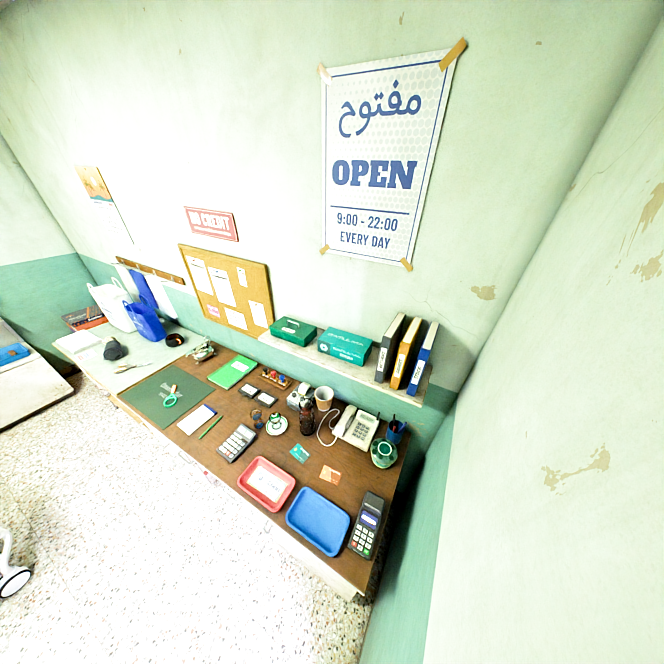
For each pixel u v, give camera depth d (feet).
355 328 3.183
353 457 3.387
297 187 2.540
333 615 3.764
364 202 2.266
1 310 6.179
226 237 3.468
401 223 2.202
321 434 3.669
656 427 0.533
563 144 1.504
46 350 7.140
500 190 1.761
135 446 5.932
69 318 6.890
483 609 0.925
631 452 0.569
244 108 2.378
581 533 0.625
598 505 0.605
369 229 2.378
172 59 2.482
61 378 6.698
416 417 3.506
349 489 3.042
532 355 1.268
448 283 2.290
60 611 3.712
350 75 1.828
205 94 2.504
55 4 2.843
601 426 0.679
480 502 1.273
